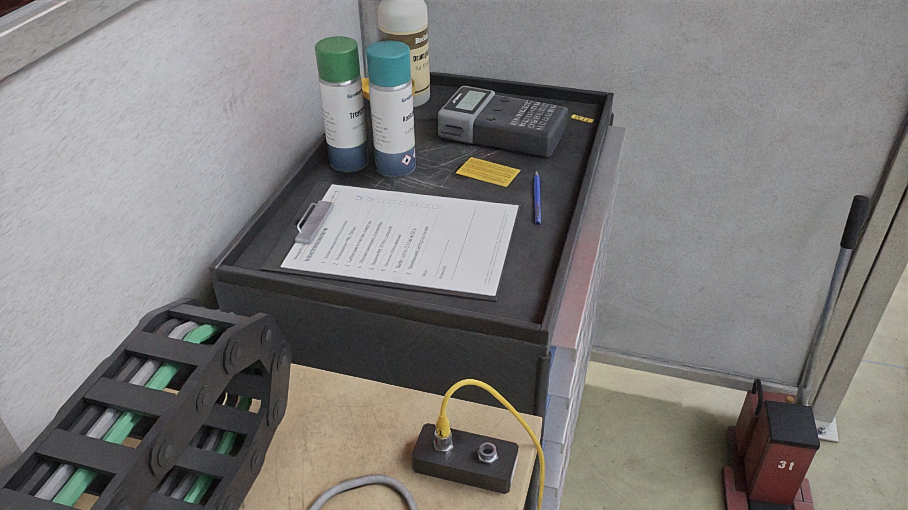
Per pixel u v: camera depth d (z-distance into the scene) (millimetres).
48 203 814
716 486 1795
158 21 939
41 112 784
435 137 1311
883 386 2037
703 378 1959
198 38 1026
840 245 1534
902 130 1448
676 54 1487
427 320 944
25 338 815
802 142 1524
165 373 691
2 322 781
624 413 1971
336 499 800
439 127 1289
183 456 791
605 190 1228
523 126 1238
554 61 1566
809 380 1671
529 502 1110
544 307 964
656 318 1904
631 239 1781
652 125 1592
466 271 1015
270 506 794
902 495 1772
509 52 1582
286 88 1293
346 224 1102
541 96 1425
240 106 1159
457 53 1617
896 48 1369
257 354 775
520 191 1175
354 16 1520
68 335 878
